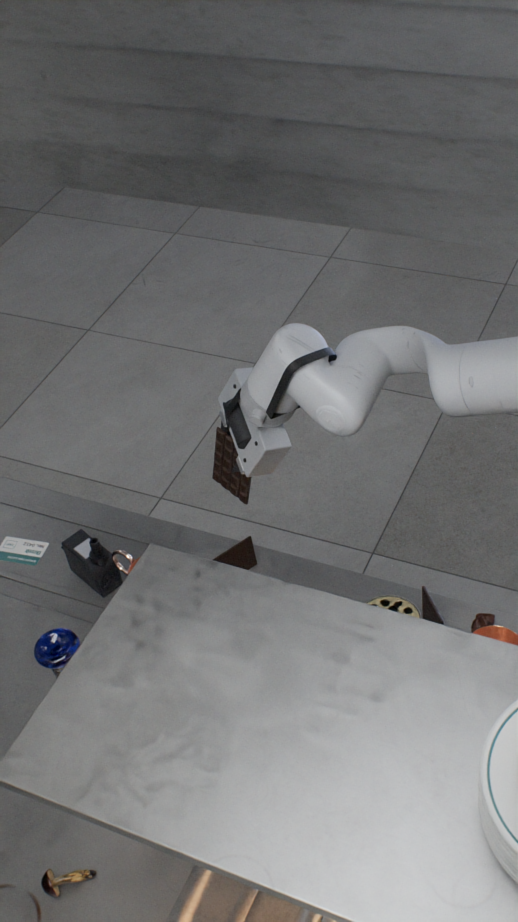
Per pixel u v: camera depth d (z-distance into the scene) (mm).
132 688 1052
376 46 736
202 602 1122
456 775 946
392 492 3082
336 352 1349
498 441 3188
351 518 3025
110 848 1407
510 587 2784
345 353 1334
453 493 3053
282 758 977
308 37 753
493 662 1028
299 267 3988
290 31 755
